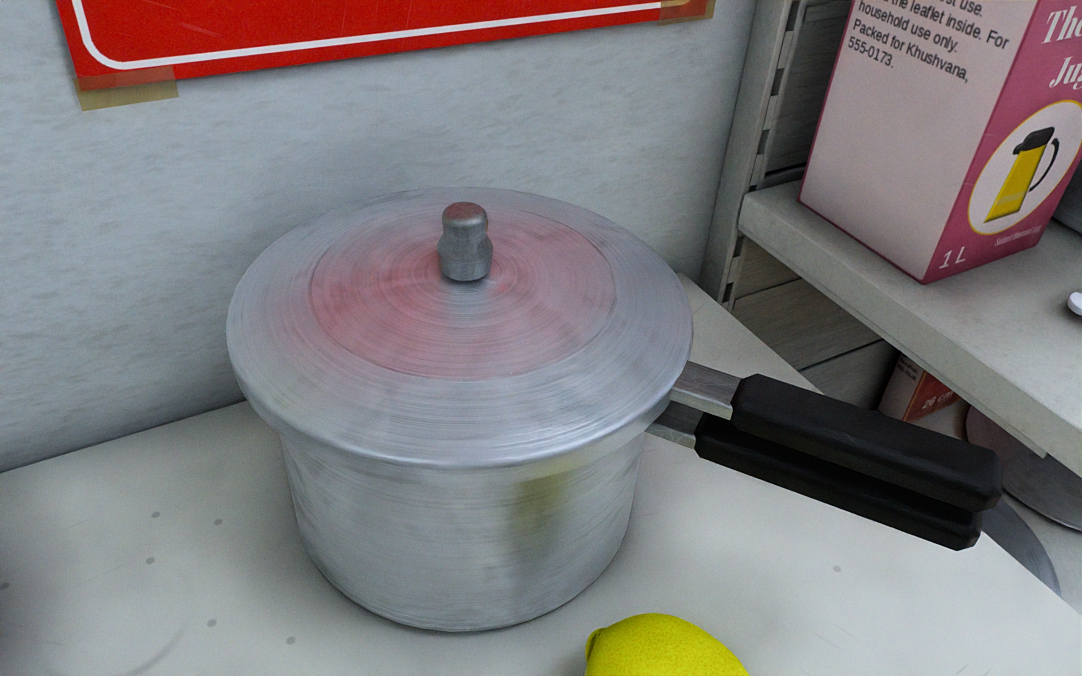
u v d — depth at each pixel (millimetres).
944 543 398
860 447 392
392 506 419
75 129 466
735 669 411
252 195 540
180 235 532
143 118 480
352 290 443
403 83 546
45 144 463
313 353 411
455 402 390
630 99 645
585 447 388
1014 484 1005
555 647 486
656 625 424
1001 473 387
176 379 592
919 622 512
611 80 626
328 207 572
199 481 566
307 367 406
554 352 415
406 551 440
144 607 492
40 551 518
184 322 569
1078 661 497
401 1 509
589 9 576
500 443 380
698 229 772
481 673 472
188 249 540
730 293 805
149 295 545
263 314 437
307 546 511
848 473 412
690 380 427
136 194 503
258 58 487
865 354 1024
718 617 507
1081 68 560
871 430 396
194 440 594
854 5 613
